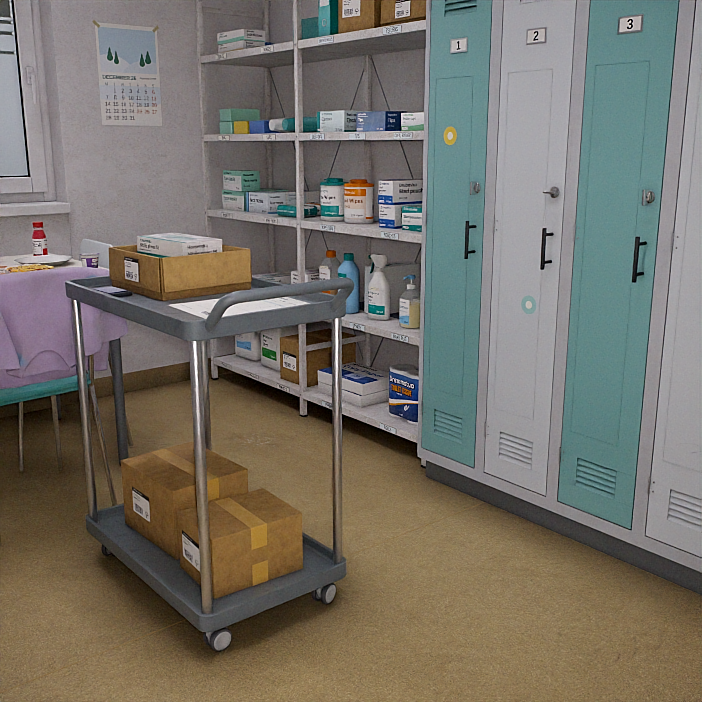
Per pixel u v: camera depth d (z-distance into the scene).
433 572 2.384
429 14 2.647
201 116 4.010
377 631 2.097
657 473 2.266
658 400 2.229
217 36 3.899
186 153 4.072
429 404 2.937
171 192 4.062
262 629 2.106
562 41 2.284
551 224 2.409
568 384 2.452
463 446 2.837
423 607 2.204
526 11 2.360
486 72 2.506
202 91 3.976
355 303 3.492
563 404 2.480
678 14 2.021
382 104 3.608
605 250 2.283
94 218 3.843
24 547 2.537
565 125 2.319
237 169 4.269
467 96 2.579
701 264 2.075
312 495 2.907
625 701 1.832
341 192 3.445
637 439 2.298
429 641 2.054
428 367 2.910
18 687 1.883
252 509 2.171
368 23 3.080
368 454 3.289
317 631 2.097
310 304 1.934
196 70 4.022
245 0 4.115
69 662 1.974
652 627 2.111
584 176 2.298
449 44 2.602
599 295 2.320
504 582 2.329
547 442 2.548
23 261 3.242
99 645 2.041
